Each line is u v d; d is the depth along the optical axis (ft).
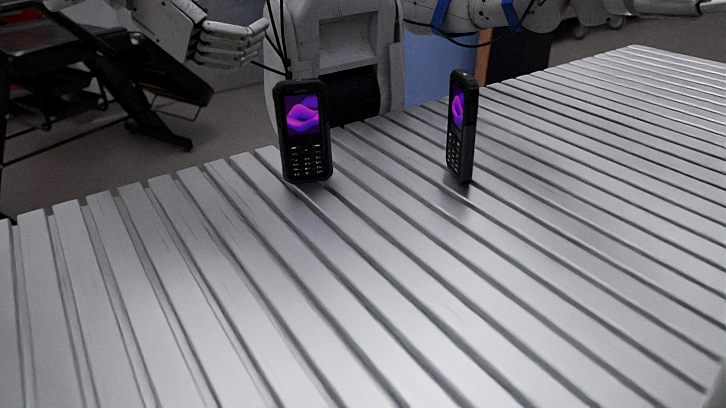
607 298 1.499
